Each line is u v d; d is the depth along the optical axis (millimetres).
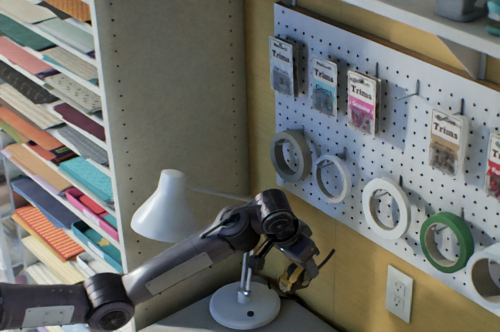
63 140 2035
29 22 1928
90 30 1728
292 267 1831
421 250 1731
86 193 1995
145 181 1942
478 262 1539
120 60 1764
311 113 1834
